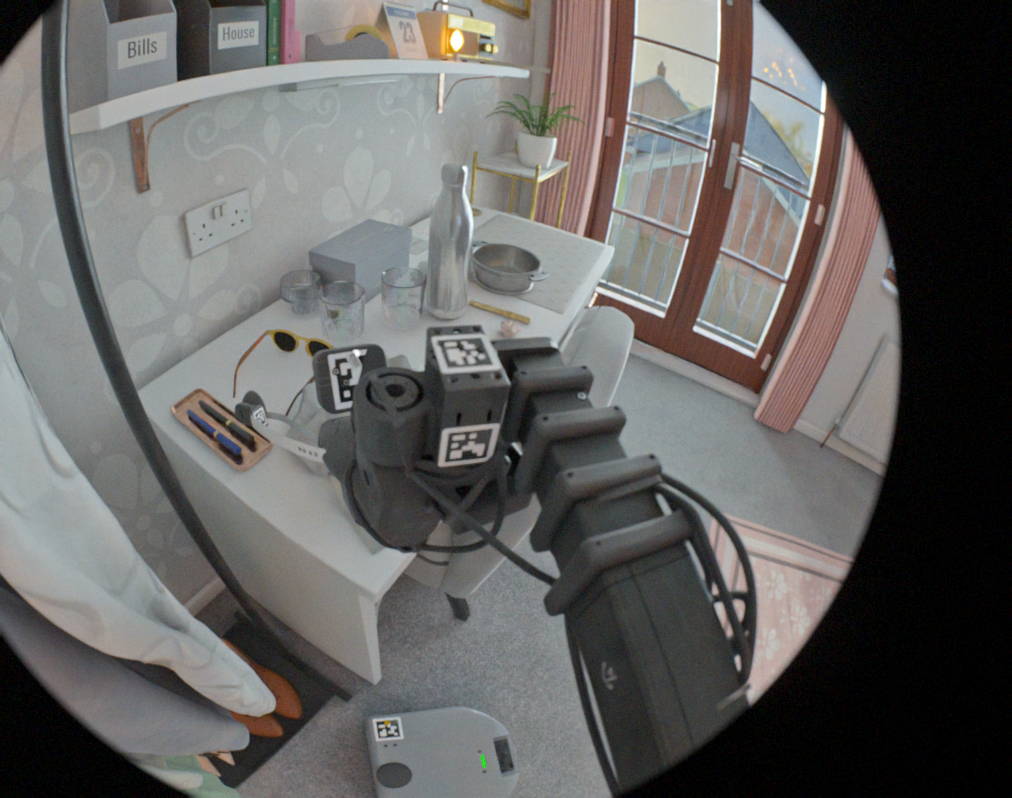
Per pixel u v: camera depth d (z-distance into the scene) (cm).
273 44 48.0
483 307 93.6
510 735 79.1
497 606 112.7
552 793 61.2
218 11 38.2
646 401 182.7
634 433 167.4
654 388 189.7
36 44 30.7
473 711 75.0
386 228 99.4
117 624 13.4
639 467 17.7
